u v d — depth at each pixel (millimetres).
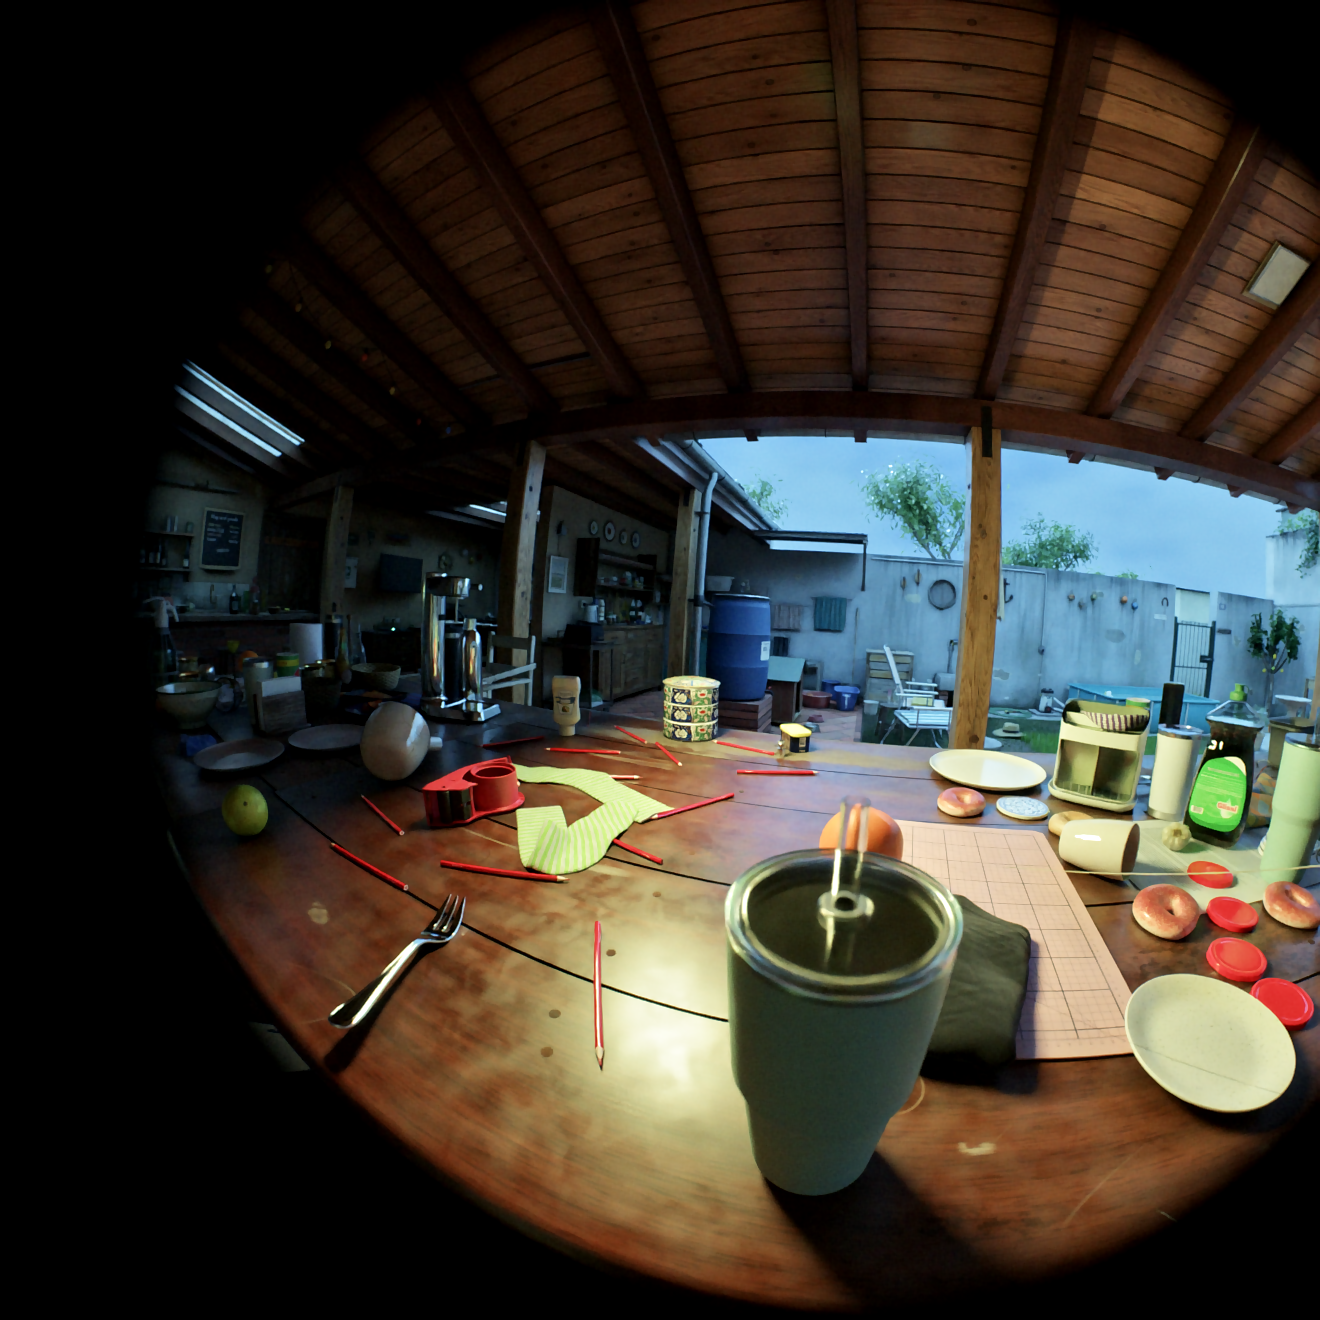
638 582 5495
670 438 2676
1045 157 792
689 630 3778
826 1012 114
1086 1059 221
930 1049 238
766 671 3988
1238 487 2044
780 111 845
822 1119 118
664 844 566
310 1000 150
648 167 947
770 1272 88
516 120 725
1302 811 355
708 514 3673
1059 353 1700
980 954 336
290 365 1475
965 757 1049
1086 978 310
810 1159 127
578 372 2106
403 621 5242
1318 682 1778
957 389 2087
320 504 3584
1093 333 1531
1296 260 737
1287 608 5092
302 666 858
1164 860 509
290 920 209
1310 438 1416
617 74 606
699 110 829
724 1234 109
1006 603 6138
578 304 1552
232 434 1805
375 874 334
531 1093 174
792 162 1035
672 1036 257
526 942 323
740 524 5134
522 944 319
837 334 1841
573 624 4095
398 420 2160
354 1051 136
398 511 4909
